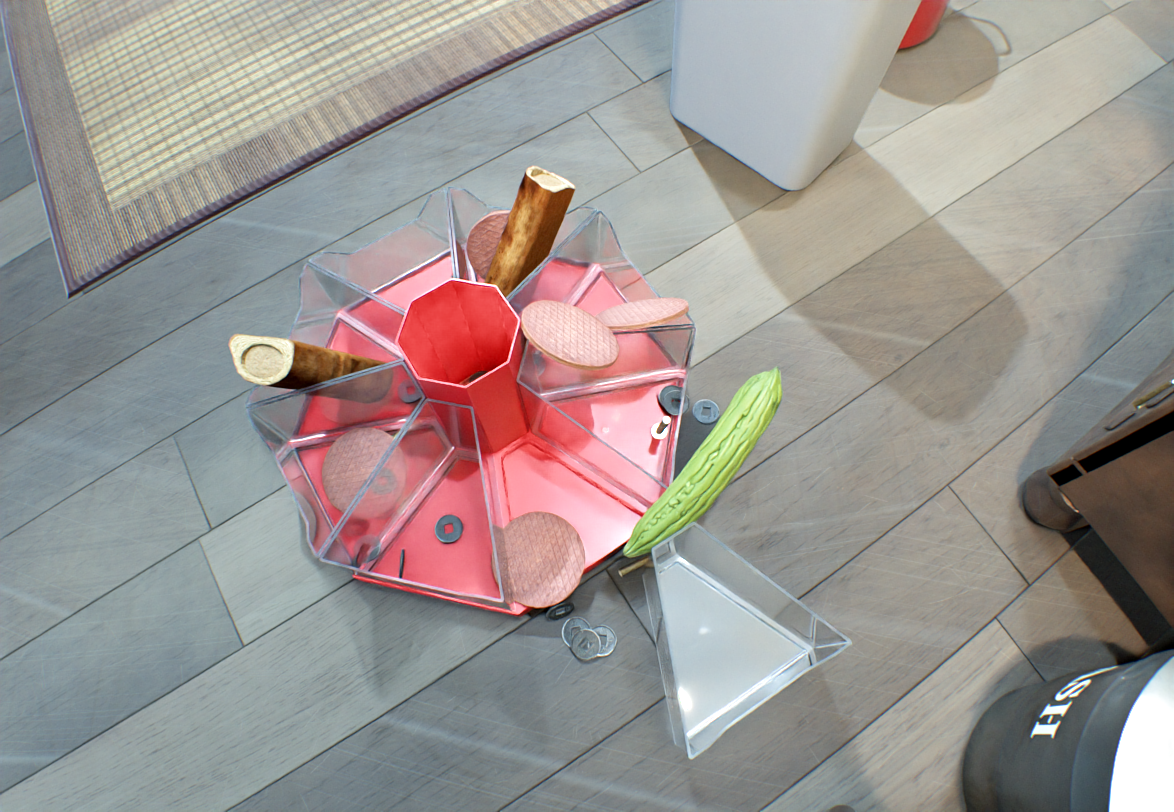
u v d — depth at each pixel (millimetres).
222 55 952
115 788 580
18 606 649
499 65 917
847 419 702
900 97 880
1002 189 815
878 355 730
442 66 918
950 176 824
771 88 712
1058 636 607
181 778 584
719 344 741
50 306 795
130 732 600
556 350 536
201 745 596
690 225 805
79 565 665
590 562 638
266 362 568
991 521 654
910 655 609
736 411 521
